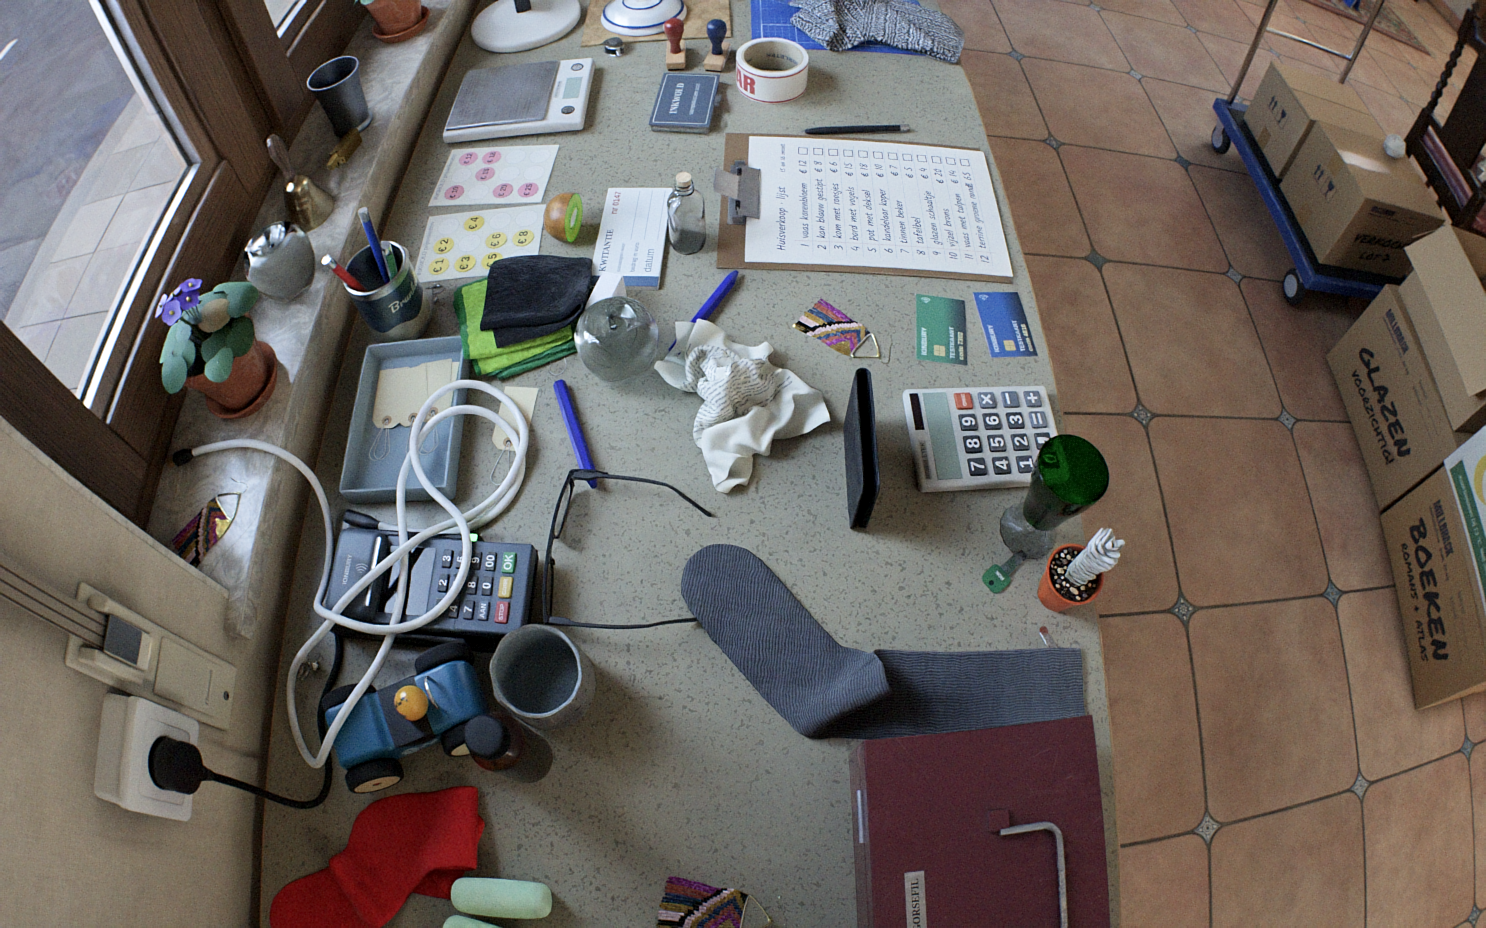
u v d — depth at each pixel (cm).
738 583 69.2
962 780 53.4
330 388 81.5
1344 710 131.3
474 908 54.2
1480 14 275.2
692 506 72.9
